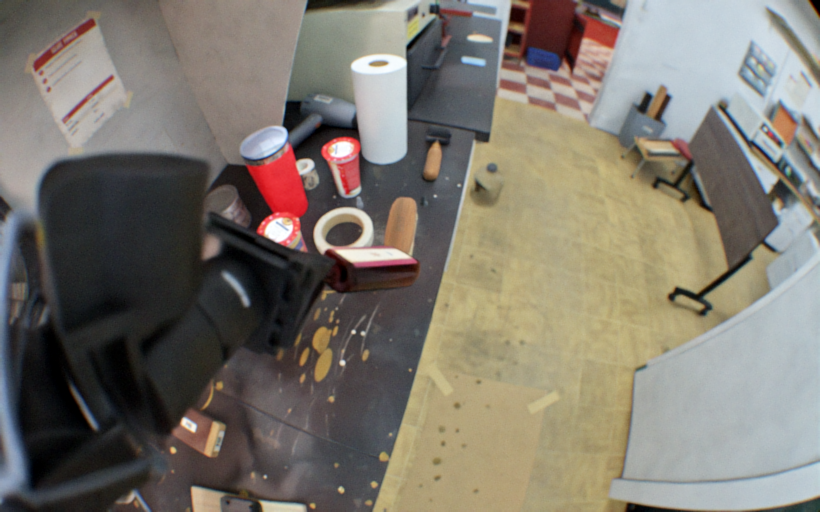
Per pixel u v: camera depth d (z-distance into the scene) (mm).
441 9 864
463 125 741
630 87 1810
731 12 593
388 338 461
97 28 191
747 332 522
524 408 1179
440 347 1345
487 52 1057
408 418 1184
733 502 246
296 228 436
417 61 688
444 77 899
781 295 381
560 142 2132
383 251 353
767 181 1120
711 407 593
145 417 82
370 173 646
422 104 798
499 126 2209
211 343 120
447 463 1074
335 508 327
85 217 51
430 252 539
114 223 59
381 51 623
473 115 769
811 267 245
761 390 375
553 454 1059
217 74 444
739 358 531
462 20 1363
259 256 172
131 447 60
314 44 633
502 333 1369
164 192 69
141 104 375
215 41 376
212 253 172
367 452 373
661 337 1292
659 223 1716
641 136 1978
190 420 358
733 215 948
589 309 1410
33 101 139
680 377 837
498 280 1512
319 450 373
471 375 1274
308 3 648
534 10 2540
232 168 681
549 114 2357
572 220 1713
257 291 172
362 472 357
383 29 568
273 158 438
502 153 2026
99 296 62
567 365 1269
